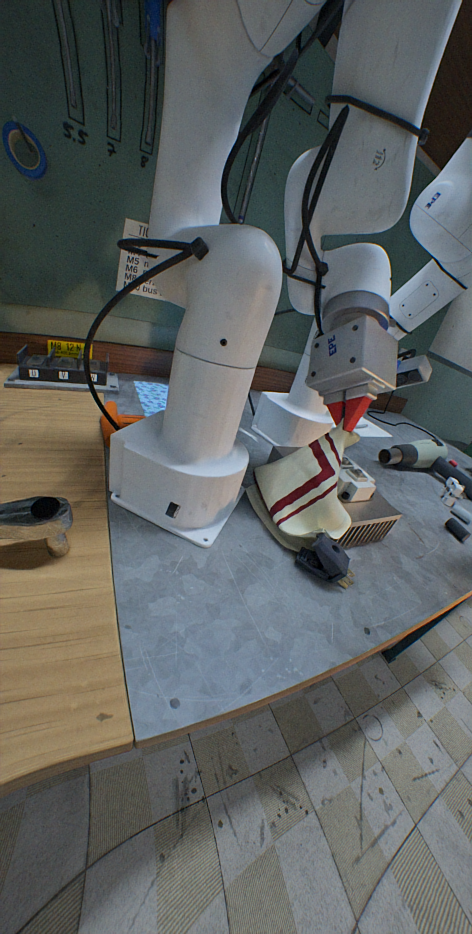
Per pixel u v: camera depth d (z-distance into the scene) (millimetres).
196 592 247
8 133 356
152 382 679
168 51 185
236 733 810
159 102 413
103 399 533
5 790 126
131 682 173
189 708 169
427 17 159
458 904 621
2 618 180
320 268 282
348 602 276
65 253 503
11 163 395
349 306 276
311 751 801
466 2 403
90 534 267
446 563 369
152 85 388
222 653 206
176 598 237
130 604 221
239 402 264
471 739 905
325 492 297
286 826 635
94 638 190
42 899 494
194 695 177
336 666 217
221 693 182
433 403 1281
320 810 674
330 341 297
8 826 537
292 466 322
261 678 197
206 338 220
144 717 158
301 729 856
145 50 381
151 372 712
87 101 387
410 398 1193
